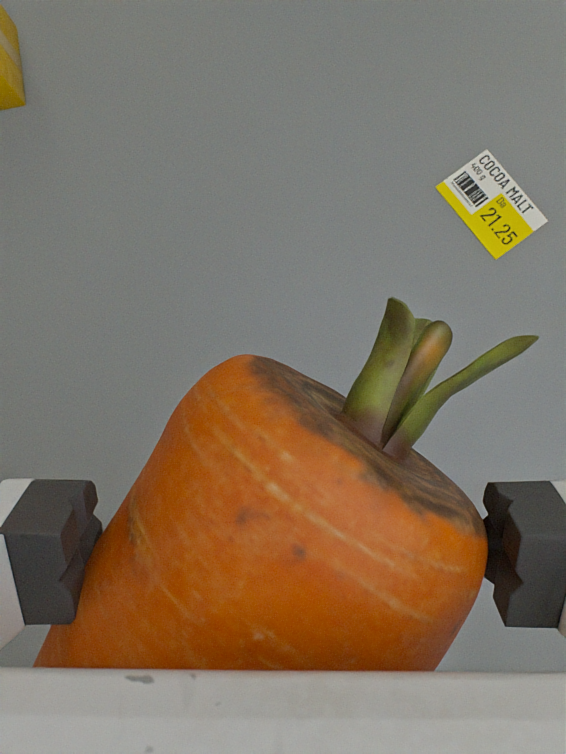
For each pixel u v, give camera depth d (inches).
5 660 15.21
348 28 16.78
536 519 3.64
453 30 16.62
